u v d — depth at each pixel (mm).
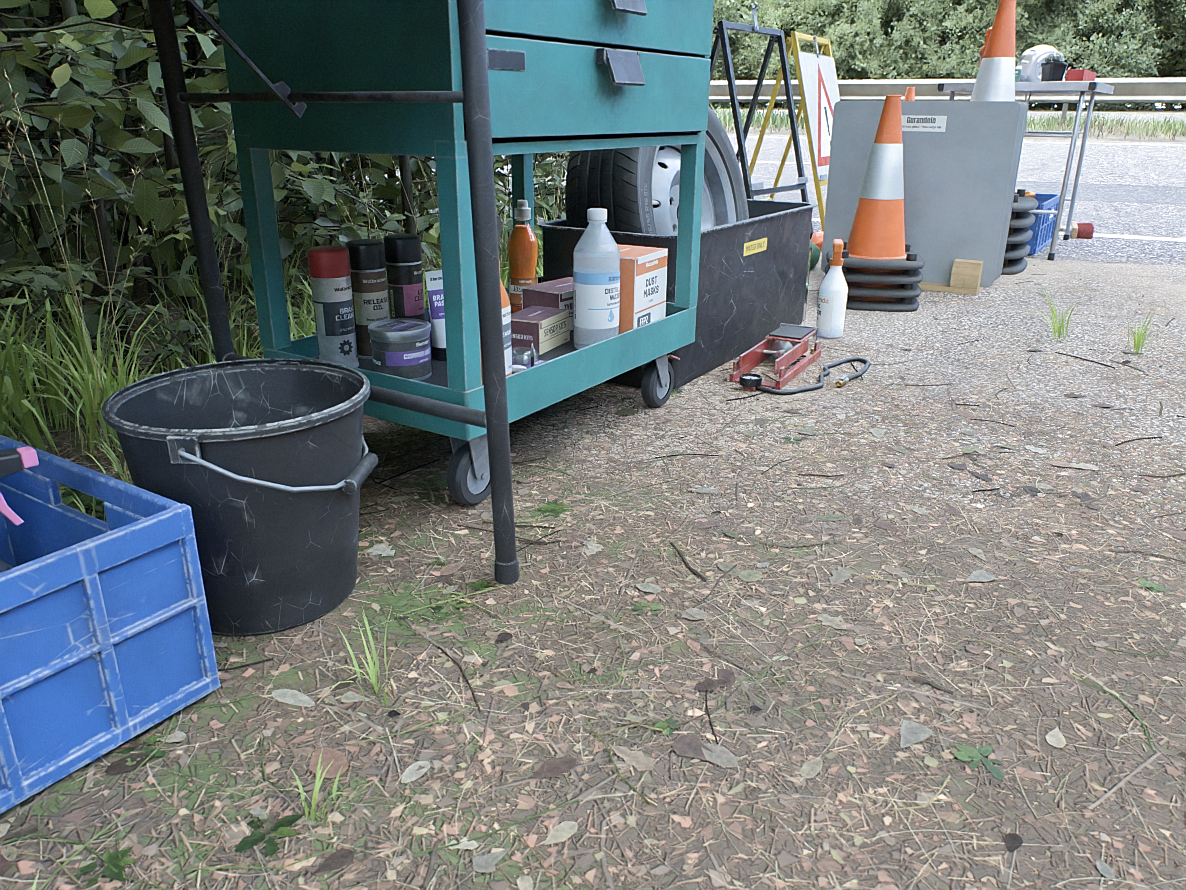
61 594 787
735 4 28777
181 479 954
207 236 1289
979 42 24975
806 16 26313
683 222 1747
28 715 784
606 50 1329
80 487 961
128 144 1577
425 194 2811
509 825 774
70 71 1507
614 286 1591
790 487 1471
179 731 887
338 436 1020
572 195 2068
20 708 777
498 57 1153
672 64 1524
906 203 3107
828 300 2409
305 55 1237
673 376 1886
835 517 1368
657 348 1713
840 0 25741
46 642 784
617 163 1999
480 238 1000
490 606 1116
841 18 26696
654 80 1486
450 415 1126
